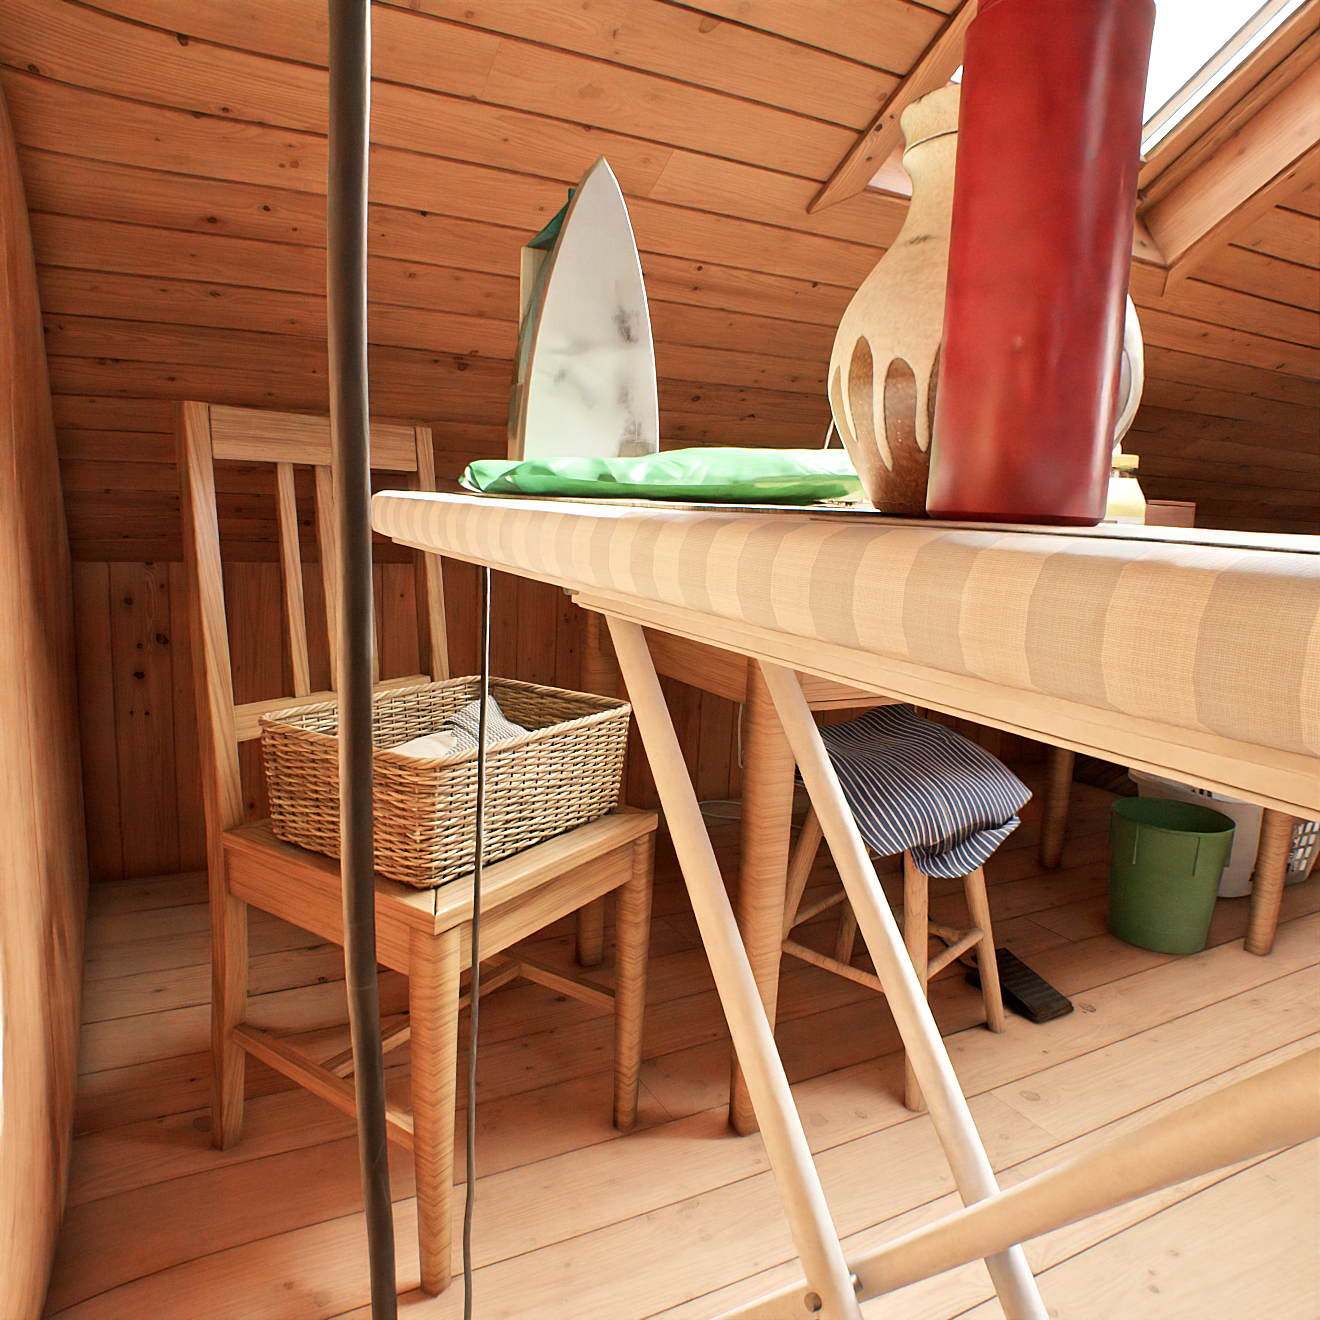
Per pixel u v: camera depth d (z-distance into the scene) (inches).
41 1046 38.01
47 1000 41.30
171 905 78.51
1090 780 125.79
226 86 43.24
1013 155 11.01
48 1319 40.03
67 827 59.65
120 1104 52.83
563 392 29.05
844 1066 60.41
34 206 46.63
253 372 61.63
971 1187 19.43
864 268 65.41
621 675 103.15
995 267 11.28
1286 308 81.93
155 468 68.54
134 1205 45.47
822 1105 56.36
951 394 11.93
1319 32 61.79
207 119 44.51
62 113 42.72
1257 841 88.00
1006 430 11.39
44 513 52.23
